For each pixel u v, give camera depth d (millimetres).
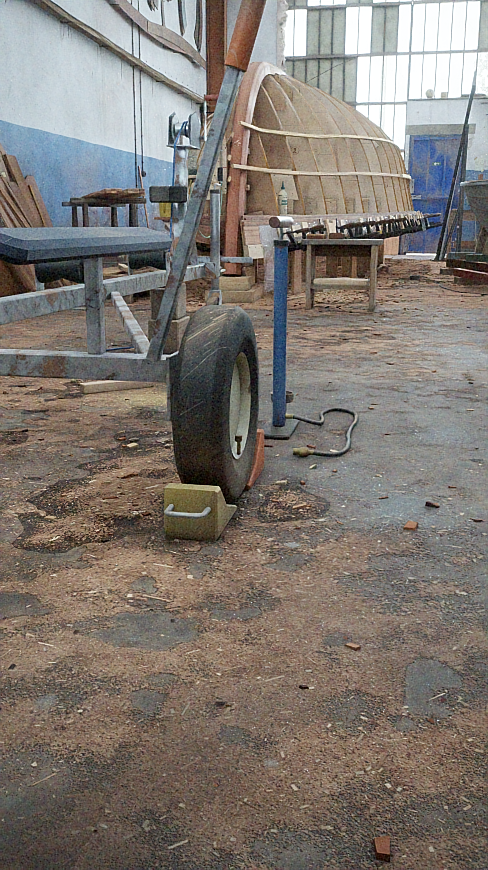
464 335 4309
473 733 939
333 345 3937
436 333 4384
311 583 1329
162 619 1206
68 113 9487
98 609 1237
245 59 1449
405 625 1191
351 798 832
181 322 3649
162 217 5590
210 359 1501
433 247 15434
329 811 813
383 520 1613
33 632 1167
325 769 876
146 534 1536
